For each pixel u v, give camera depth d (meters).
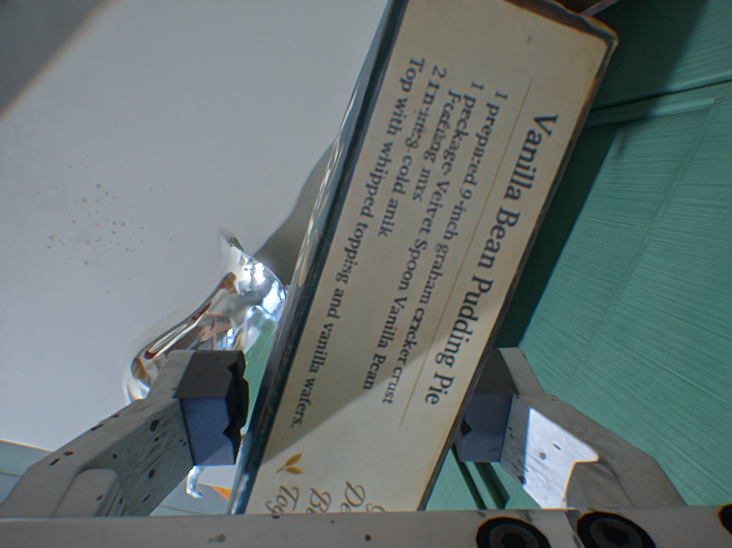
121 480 0.082
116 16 0.261
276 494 0.085
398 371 0.082
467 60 0.070
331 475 0.086
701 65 0.271
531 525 0.058
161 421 0.087
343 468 0.086
